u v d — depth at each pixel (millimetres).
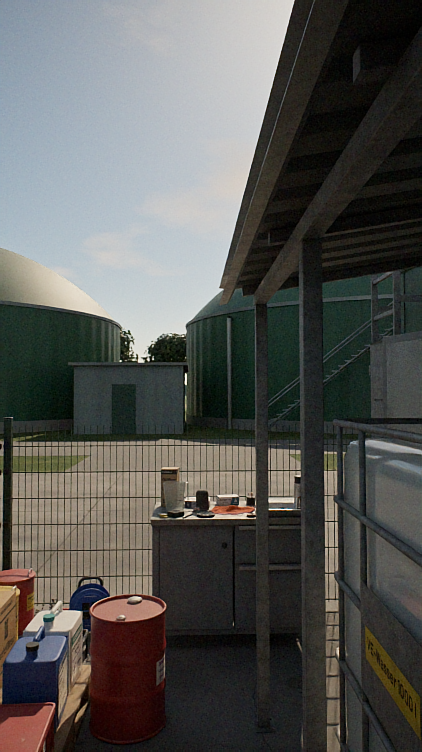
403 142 1432
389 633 1109
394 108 927
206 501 3981
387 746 1135
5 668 2572
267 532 2889
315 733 1650
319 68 819
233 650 3730
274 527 3728
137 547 6249
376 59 899
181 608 3721
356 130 1124
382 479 1215
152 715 2794
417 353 3517
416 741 977
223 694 3184
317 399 1686
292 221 1886
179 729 2853
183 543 3738
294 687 3258
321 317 1696
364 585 1269
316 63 805
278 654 3671
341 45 907
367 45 900
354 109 1212
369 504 1304
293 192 1636
